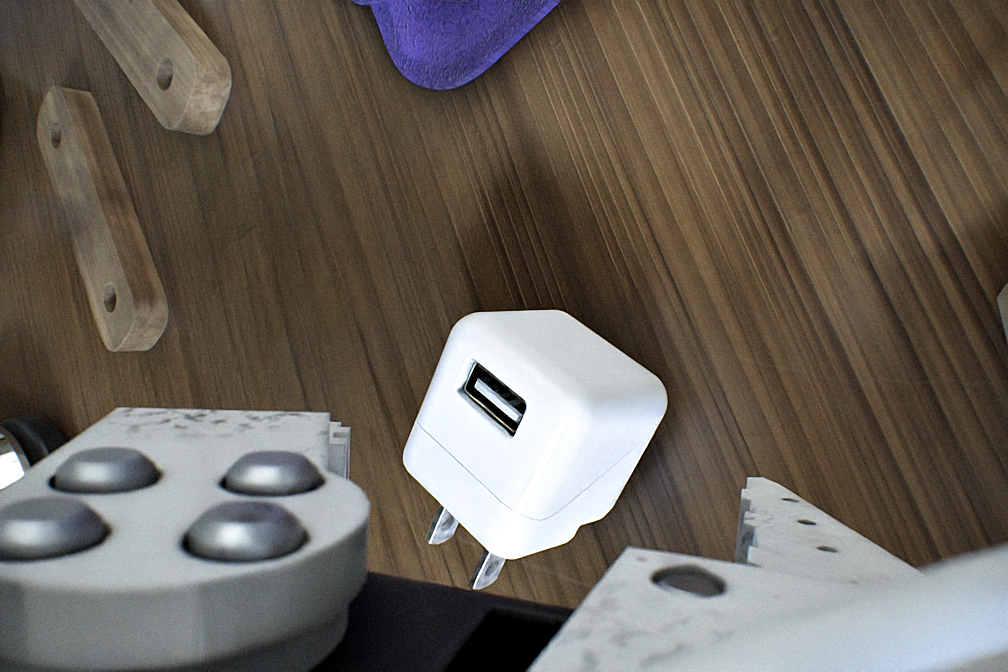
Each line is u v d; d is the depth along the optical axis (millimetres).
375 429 206
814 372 138
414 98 195
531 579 176
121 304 264
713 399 149
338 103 212
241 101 239
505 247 179
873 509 132
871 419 132
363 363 208
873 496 132
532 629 54
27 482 51
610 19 161
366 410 208
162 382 271
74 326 312
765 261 142
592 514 151
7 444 301
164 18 244
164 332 270
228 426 67
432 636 51
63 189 290
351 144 209
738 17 144
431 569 195
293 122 224
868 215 132
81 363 308
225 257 246
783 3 139
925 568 128
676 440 154
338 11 211
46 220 325
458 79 181
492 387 142
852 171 133
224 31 244
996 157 120
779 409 141
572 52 166
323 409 219
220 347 249
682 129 152
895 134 129
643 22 156
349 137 210
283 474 52
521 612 54
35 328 334
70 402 315
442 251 190
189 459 57
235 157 242
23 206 339
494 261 181
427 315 194
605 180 162
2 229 354
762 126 142
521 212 176
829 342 136
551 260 171
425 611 54
